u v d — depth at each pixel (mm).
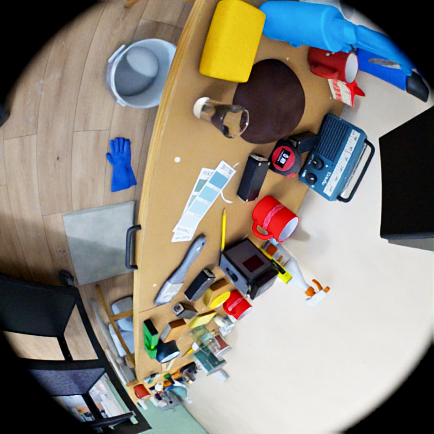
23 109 542
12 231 769
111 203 1151
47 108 630
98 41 591
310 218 769
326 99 493
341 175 520
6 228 731
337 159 522
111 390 2137
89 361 751
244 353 1145
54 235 988
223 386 1394
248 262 557
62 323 1099
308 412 808
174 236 444
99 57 648
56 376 596
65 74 595
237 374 1231
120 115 899
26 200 771
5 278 673
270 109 327
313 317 794
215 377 1384
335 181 534
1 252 747
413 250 482
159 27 707
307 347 821
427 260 440
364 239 620
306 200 771
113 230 1255
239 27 207
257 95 317
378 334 572
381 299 574
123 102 695
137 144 1053
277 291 923
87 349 1776
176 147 328
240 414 1303
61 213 960
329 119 517
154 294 523
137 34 676
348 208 653
